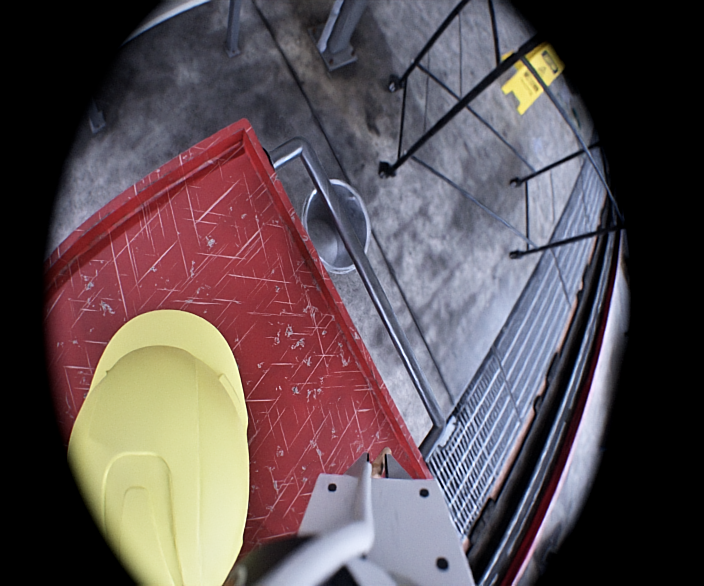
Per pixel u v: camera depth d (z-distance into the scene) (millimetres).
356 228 1117
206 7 1074
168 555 174
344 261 1136
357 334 412
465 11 1947
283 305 396
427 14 1714
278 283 395
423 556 115
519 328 1864
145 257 324
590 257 2598
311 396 403
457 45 1824
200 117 1045
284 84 1214
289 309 399
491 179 1827
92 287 294
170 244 338
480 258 1698
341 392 424
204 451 217
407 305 1419
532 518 1768
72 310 282
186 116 1022
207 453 218
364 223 1068
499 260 1788
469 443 1589
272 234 396
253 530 353
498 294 1754
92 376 287
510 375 1785
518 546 1682
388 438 454
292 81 1232
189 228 349
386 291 1367
